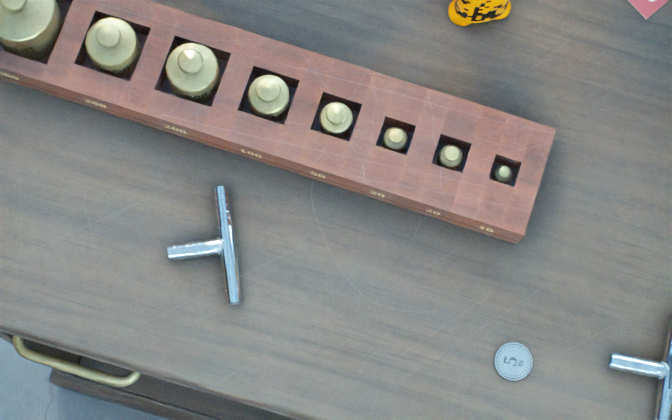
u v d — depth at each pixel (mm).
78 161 850
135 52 831
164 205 844
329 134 833
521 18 877
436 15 877
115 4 843
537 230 844
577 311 832
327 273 835
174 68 824
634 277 838
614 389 821
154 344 823
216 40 839
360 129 826
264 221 843
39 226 840
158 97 829
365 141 825
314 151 823
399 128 833
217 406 1598
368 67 868
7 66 833
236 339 825
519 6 879
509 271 838
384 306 831
